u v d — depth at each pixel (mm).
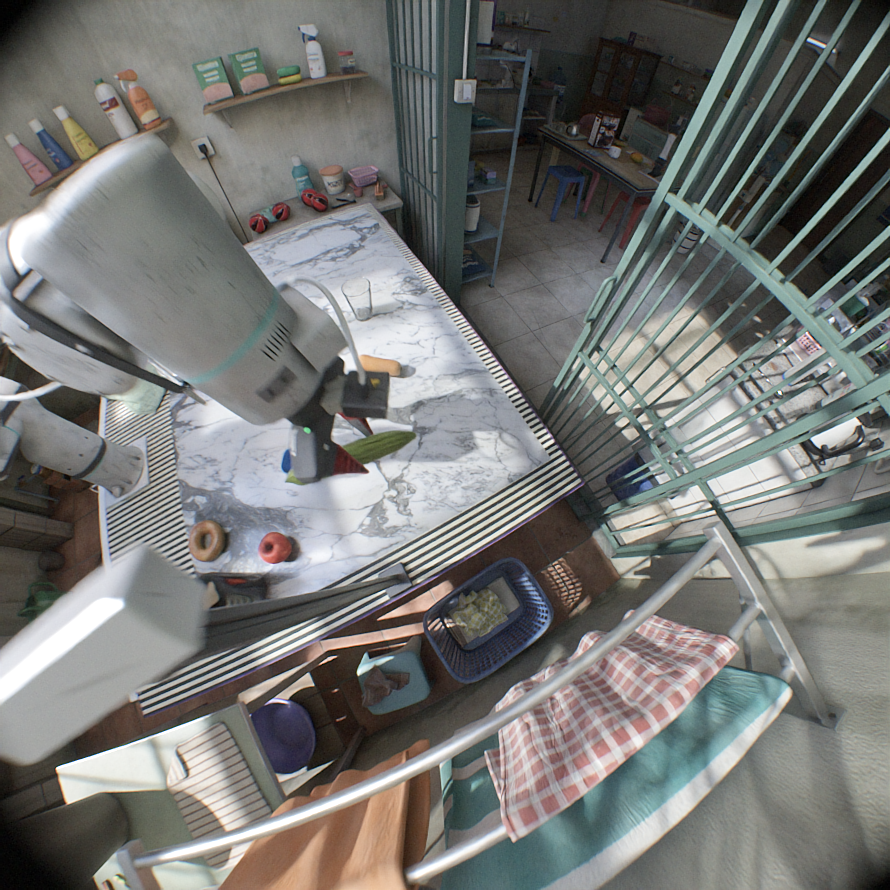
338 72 1029
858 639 320
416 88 1084
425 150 1309
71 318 114
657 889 195
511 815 239
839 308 1354
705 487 846
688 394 1967
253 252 1082
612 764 259
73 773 396
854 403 355
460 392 846
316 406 272
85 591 56
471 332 940
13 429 349
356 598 314
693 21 1890
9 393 342
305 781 839
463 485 738
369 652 1242
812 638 400
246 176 1232
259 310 173
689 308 2378
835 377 931
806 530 546
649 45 2275
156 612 57
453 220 1511
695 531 1330
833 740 227
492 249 2468
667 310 2329
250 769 516
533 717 400
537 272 2373
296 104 1075
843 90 192
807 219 3366
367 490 718
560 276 2376
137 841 172
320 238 1124
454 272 1848
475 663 1134
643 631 486
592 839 238
